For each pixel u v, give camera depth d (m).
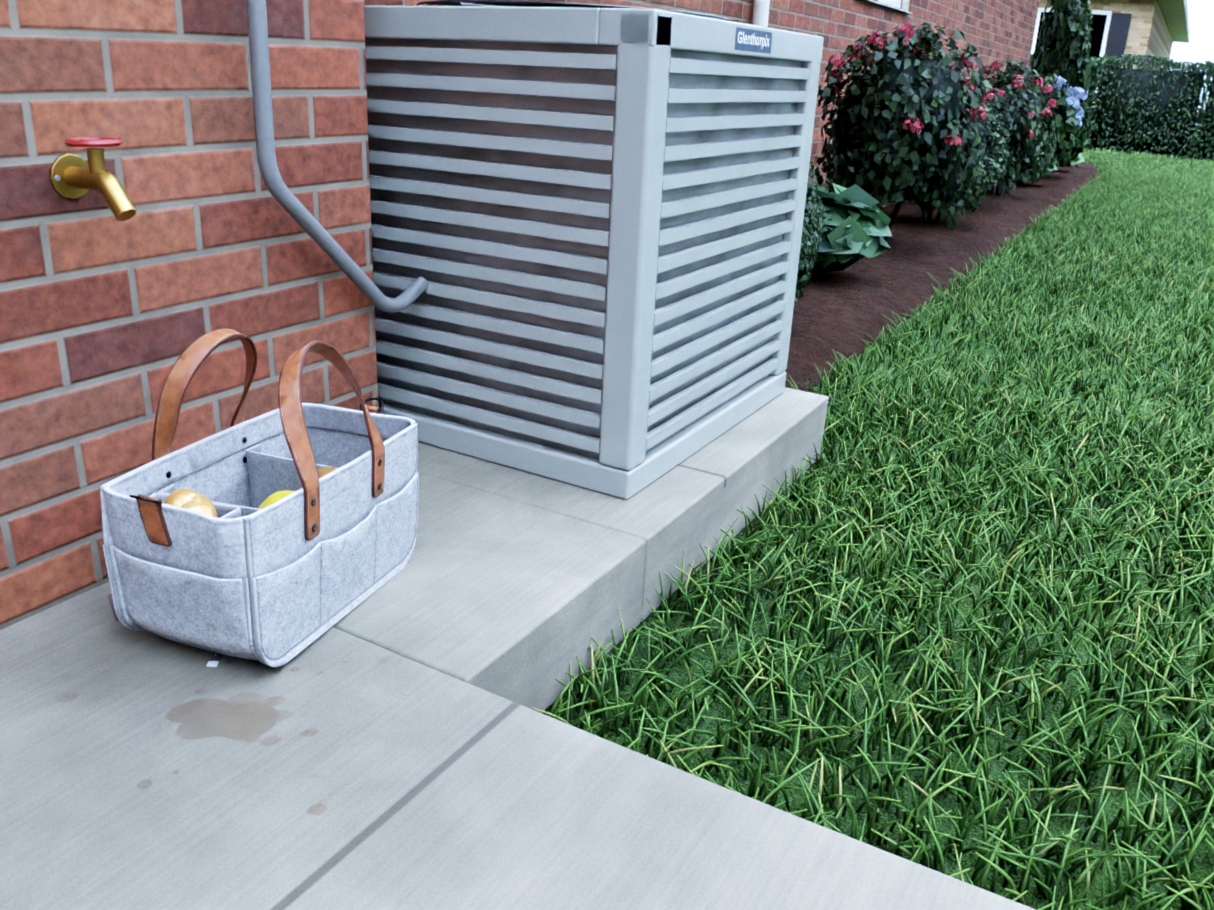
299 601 1.112
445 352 1.724
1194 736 1.267
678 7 3.605
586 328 1.562
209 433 1.377
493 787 0.955
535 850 0.880
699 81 1.531
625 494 1.597
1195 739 1.213
